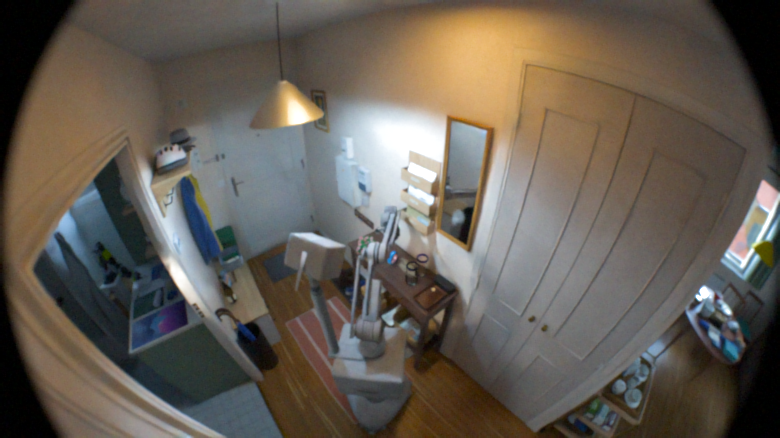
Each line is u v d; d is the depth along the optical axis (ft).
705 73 1.051
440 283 5.570
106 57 1.553
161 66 4.967
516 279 4.234
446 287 5.470
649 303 2.373
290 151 9.393
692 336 5.962
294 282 9.360
